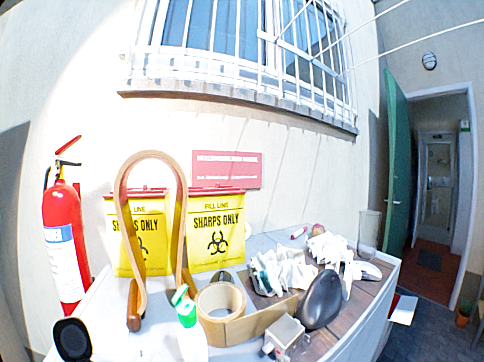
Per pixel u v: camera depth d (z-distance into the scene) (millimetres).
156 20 464
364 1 1229
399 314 623
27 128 208
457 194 1391
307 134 771
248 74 634
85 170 368
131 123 442
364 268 317
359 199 1054
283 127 705
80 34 294
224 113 586
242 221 434
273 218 704
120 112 420
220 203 402
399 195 1126
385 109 1334
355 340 208
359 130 973
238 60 558
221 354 182
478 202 495
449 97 1495
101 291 225
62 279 216
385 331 642
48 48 218
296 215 762
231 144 605
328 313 222
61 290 209
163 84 459
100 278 258
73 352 78
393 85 1033
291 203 744
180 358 163
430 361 410
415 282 1268
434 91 917
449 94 767
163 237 342
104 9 327
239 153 613
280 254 435
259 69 588
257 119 647
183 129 525
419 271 1413
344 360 199
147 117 466
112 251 283
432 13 675
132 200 307
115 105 409
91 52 334
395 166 1031
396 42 1262
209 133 567
